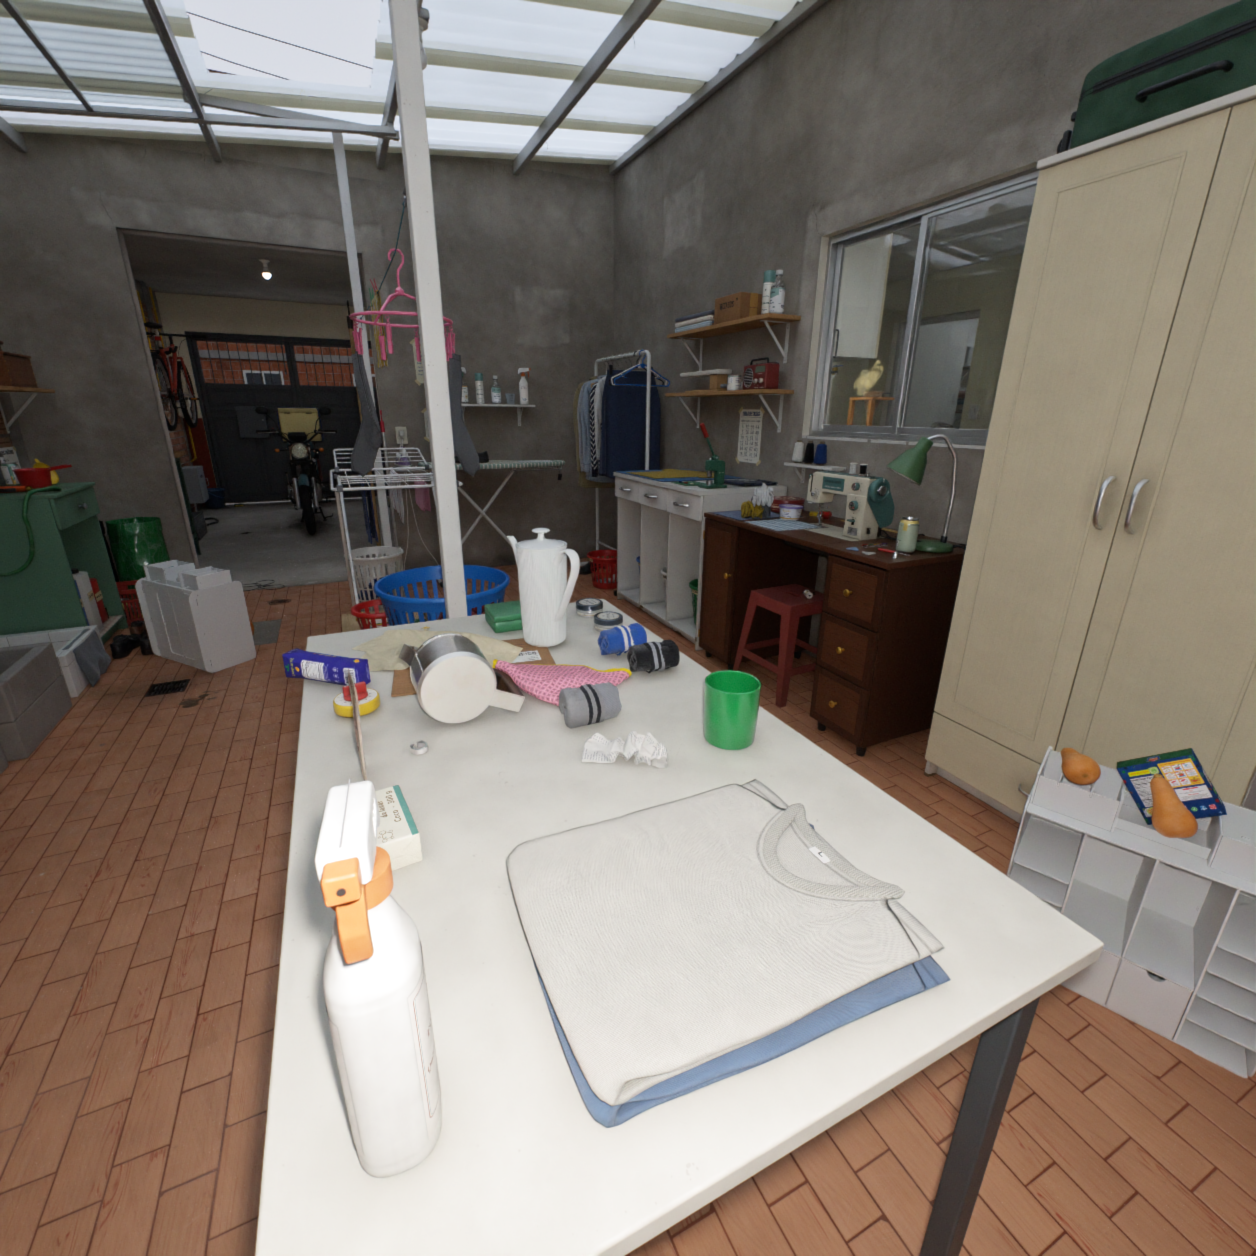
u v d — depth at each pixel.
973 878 0.641
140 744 2.308
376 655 1.201
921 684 2.272
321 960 0.539
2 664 2.422
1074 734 1.663
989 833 1.861
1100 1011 1.308
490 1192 0.380
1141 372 1.420
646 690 1.066
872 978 0.489
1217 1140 1.077
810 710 2.439
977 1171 0.678
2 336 3.369
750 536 2.780
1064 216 1.520
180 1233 0.943
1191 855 1.194
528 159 3.943
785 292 3.024
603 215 4.533
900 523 2.107
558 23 2.658
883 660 2.135
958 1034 0.482
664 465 4.363
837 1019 0.476
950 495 2.354
